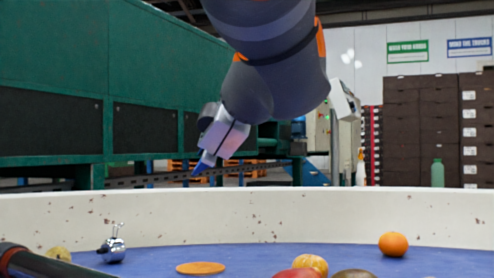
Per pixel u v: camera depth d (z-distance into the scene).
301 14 0.606
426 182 8.644
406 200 1.168
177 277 0.864
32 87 1.648
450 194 1.142
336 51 20.078
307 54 0.667
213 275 0.877
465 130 6.516
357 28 19.816
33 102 1.656
